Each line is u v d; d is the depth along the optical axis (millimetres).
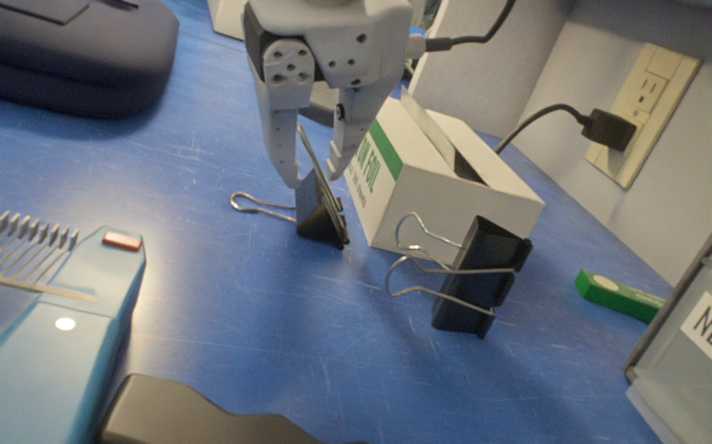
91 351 148
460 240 323
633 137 500
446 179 304
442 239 275
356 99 269
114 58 326
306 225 304
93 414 136
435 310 269
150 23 423
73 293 168
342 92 281
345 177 397
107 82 325
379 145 341
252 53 246
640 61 517
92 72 315
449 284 259
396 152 310
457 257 265
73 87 319
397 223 312
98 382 142
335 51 233
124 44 347
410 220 312
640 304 352
